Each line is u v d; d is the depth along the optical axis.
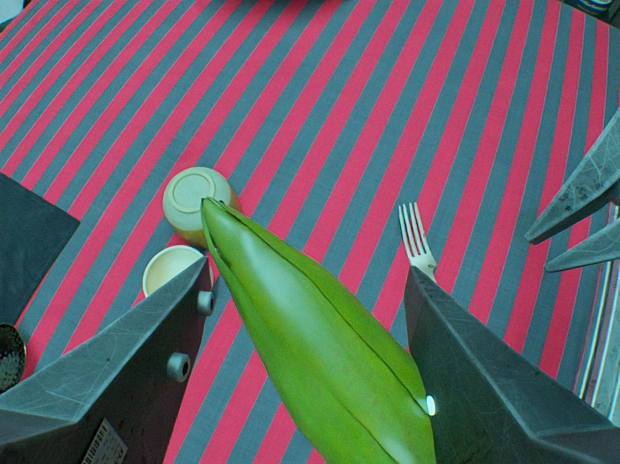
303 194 0.455
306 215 0.446
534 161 0.473
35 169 0.468
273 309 0.089
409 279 0.103
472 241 0.437
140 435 0.070
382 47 0.533
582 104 0.507
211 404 0.378
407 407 0.086
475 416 0.068
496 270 0.425
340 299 0.092
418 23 0.552
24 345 0.370
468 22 0.556
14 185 0.460
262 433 0.370
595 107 0.506
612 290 0.384
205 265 0.100
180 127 0.487
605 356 0.353
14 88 0.517
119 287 0.417
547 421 0.055
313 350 0.087
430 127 0.488
